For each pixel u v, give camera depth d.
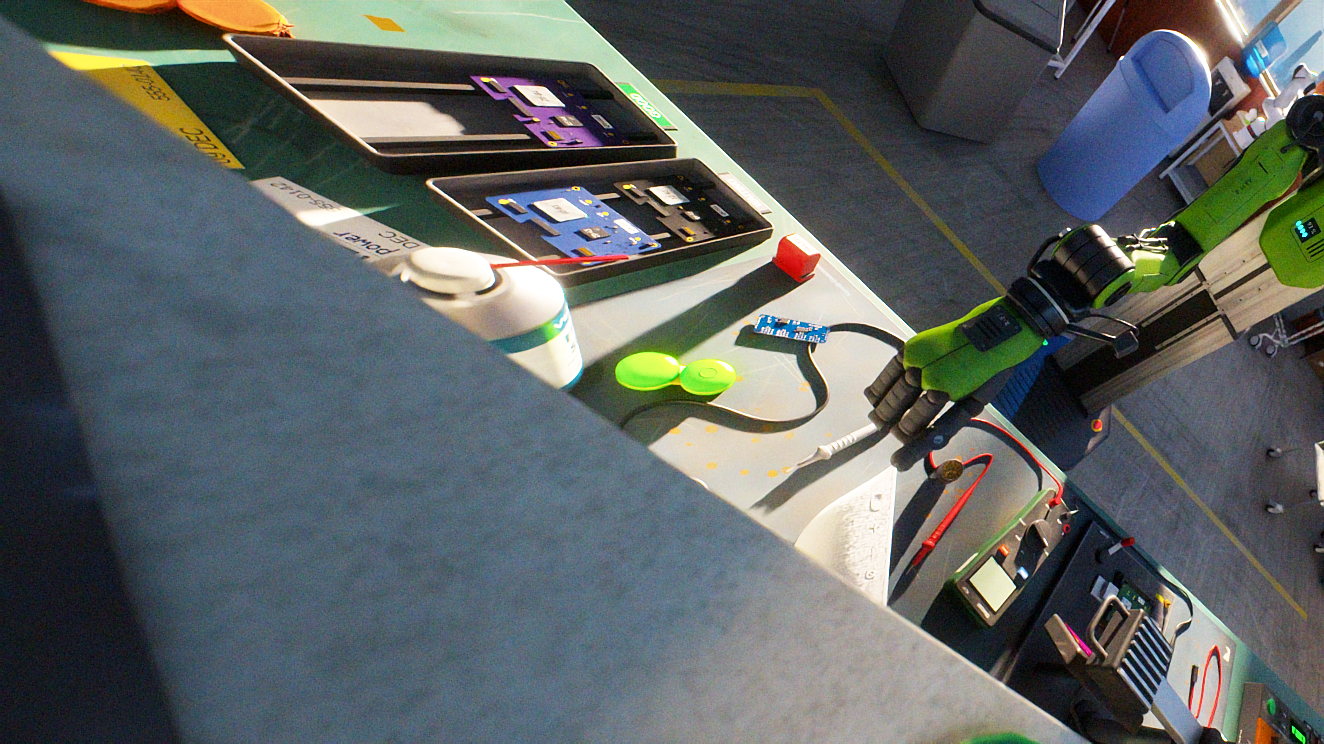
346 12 0.326
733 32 1.207
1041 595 0.558
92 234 0.083
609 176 0.397
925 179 1.526
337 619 0.085
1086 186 2.019
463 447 0.103
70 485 0.072
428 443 0.100
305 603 0.084
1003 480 0.583
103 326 0.080
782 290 0.472
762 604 0.130
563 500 0.111
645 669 0.110
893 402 0.283
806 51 1.364
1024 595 0.541
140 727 0.070
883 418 0.286
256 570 0.082
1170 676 0.665
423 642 0.091
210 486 0.082
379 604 0.089
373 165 0.308
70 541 0.071
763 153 1.136
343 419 0.094
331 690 0.082
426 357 0.104
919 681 0.152
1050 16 1.478
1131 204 2.754
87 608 0.070
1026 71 1.596
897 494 0.478
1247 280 0.946
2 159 0.080
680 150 0.454
